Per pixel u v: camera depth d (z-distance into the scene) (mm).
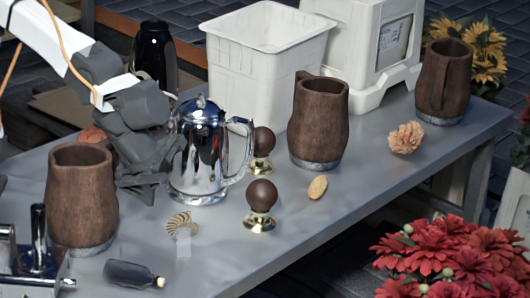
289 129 1973
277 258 1703
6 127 3044
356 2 2163
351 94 2222
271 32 2227
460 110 2202
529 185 2453
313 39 2070
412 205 2726
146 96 1452
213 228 1763
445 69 2112
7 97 3026
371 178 1975
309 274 2551
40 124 2909
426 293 1627
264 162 1975
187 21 4144
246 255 1694
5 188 1831
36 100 2973
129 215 1780
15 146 3041
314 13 2247
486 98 2612
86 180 1579
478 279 1633
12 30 1527
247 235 1751
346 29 2219
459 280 1616
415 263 1647
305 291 2484
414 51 2363
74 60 1474
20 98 3027
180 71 3265
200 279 1621
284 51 1988
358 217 1889
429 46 2187
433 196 2518
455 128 2216
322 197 1892
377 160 2047
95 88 1464
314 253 2642
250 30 2186
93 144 1656
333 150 1954
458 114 2208
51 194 1601
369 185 1949
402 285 1652
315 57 2108
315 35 2049
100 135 1851
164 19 4153
